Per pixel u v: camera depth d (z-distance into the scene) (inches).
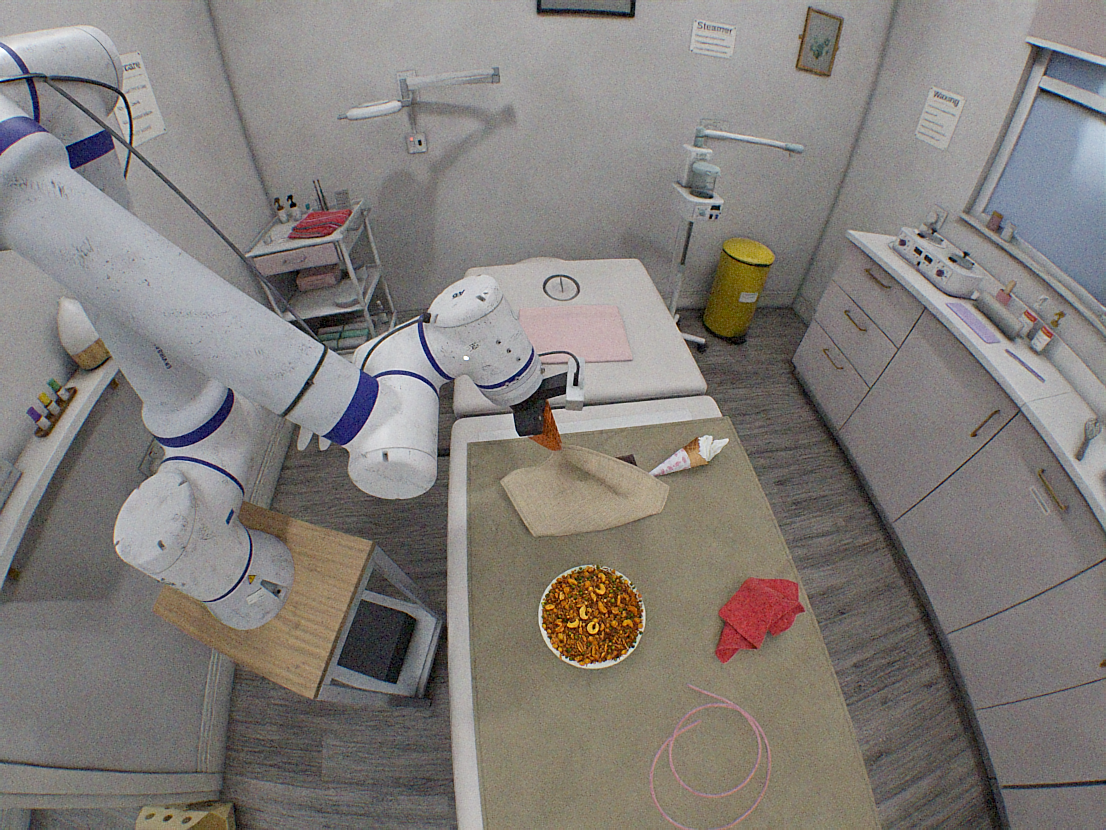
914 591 49.83
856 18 47.10
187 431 18.80
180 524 16.44
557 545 28.74
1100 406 29.10
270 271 56.12
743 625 23.86
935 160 49.70
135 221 8.74
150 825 20.18
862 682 41.99
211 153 44.21
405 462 15.72
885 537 56.59
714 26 50.44
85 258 7.38
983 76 34.84
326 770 34.85
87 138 8.41
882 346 54.37
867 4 44.68
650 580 26.97
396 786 34.87
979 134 39.74
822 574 53.28
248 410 24.62
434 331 19.13
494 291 18.75
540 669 22.90
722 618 24.97
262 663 21.01
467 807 17.10
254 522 28.07
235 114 48.02
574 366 23.86
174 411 18.17
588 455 29.56
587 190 72.62
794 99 60.36
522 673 22.70
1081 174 27.16
